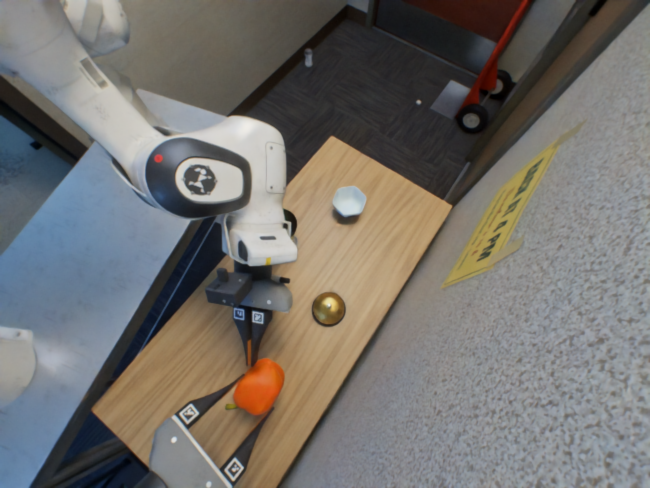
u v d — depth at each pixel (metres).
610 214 0.170
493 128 1.589
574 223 0.200
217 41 1.495
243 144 0.325
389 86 2.091
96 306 0.637
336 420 0.519
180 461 0.339
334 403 0.654
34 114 1.036
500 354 0.185
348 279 0.693
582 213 0.199
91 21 0.442
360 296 0.679
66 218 0.710
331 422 0.549
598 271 0.150
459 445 0.165
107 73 0.560
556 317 0.158
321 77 2.113
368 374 0.512
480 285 0.291
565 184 0.253
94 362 0.598
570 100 0.413
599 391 0.110
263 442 0.575
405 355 0.376
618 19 0.396
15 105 0.981
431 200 0.770
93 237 0.694
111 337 0.615
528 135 0.530
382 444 0.266
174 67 1.382
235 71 1.706
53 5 0.240
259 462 0.564
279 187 0.365
